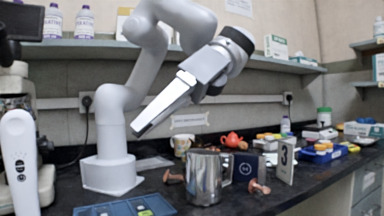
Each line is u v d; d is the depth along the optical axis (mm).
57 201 404
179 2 413
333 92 1424
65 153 711
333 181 506
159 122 308
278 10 1254
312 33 1447
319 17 1469
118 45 619
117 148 499
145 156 834
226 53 355
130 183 502
